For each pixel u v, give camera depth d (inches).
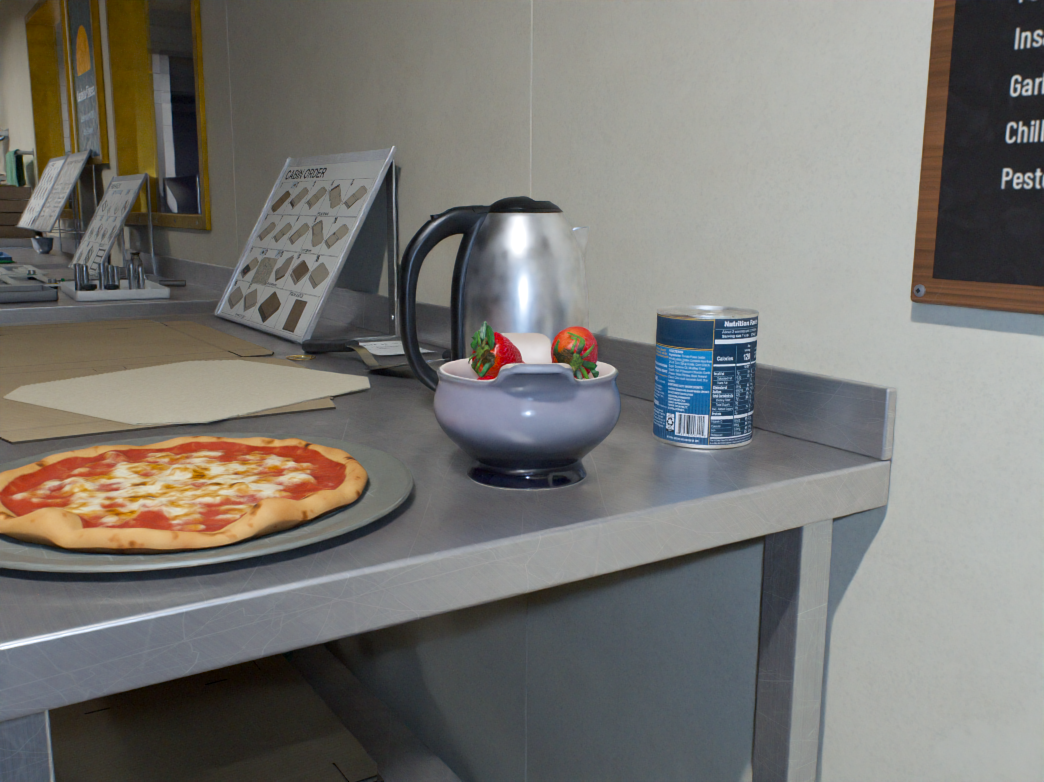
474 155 52.21
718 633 39.85
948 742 31.33
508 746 55.25
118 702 62.13
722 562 39.26
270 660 68.01
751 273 36.47
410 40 56.95
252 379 44.60
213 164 91.44
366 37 61.76
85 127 138.17
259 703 62.13
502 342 28.45
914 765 32.50
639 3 40.20
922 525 31.37
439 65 54.41
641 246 41.55
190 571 21.67
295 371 46.74
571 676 49.19
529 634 52.19
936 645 31.36
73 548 22.17
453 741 61.00
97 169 137.37
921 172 29.51
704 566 40.17
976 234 28.19
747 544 37.99
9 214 181.12
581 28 43.54
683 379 32.85
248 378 44.78
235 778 53.99
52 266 132.52
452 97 53.55
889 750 33.29
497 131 50.09
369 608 22.16
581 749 49.07
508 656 54.28
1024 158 26.82
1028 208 26.86
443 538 23.95
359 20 62.38
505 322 35.81
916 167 30.33
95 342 56.49
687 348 32.60
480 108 51.25
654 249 40.88
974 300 28.46
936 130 28.95
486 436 27.06
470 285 36.50
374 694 71.00
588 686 48.02
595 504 26.78
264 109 78.54
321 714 60.84
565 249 36.24
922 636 31.77
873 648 33.44
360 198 58.66
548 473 28.19
